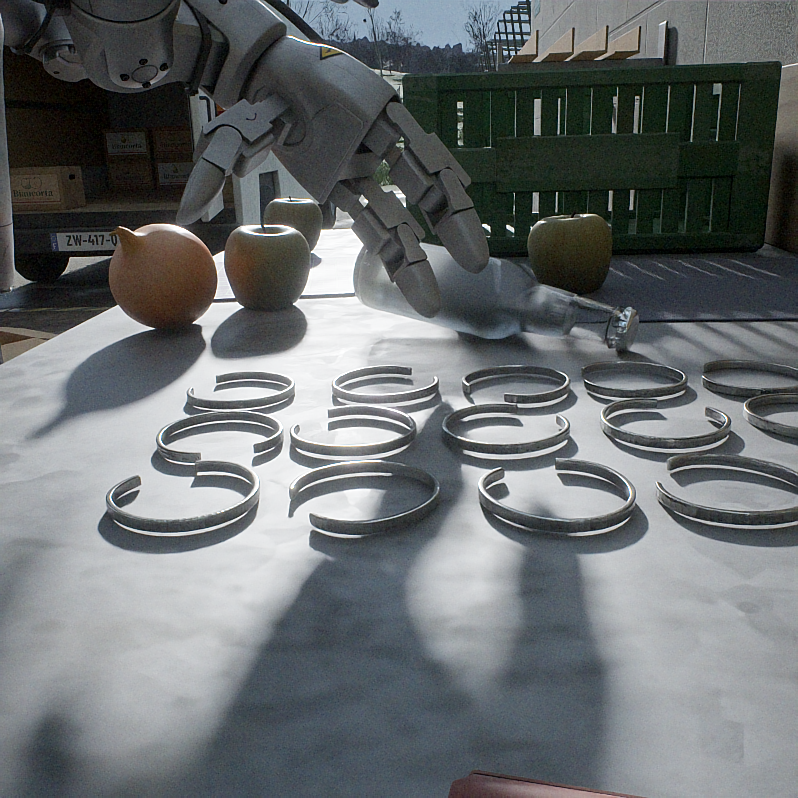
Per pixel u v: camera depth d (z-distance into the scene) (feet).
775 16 3.851
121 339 2.010
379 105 1.477
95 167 23.328
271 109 1.502
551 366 1.667
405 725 0.666
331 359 1.770
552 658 0.745
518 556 0.926
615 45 6.142
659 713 0.671
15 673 0.747
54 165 20.881
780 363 1.638
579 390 1.508
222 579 0.896
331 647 0.771
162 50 1.438
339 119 1.494
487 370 1.591
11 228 1.891
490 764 0.622
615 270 2.753
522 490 1.095
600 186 3.017
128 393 1.574
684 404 1.414
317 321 2.140
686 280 2.536
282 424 1.377
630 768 0.614
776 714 0.665
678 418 1.347
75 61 2.614
